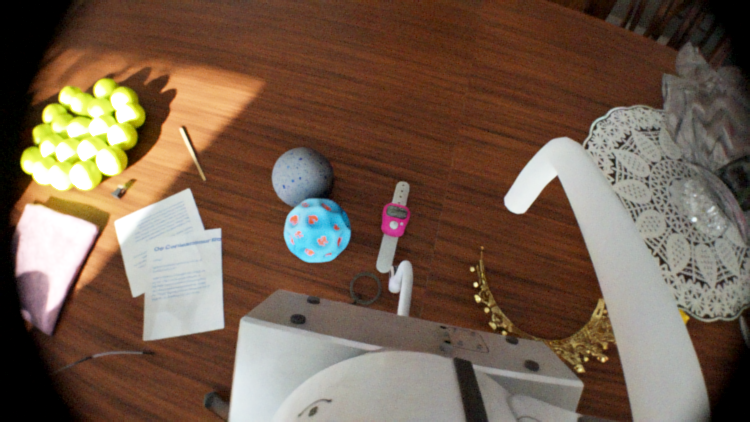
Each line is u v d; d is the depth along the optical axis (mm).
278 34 538
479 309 367
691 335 374
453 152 461
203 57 500
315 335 121
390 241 390
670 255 422
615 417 325
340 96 487
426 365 85
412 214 411
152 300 333
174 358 311
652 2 1798
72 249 336
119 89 412
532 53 584
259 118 455
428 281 375
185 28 529
